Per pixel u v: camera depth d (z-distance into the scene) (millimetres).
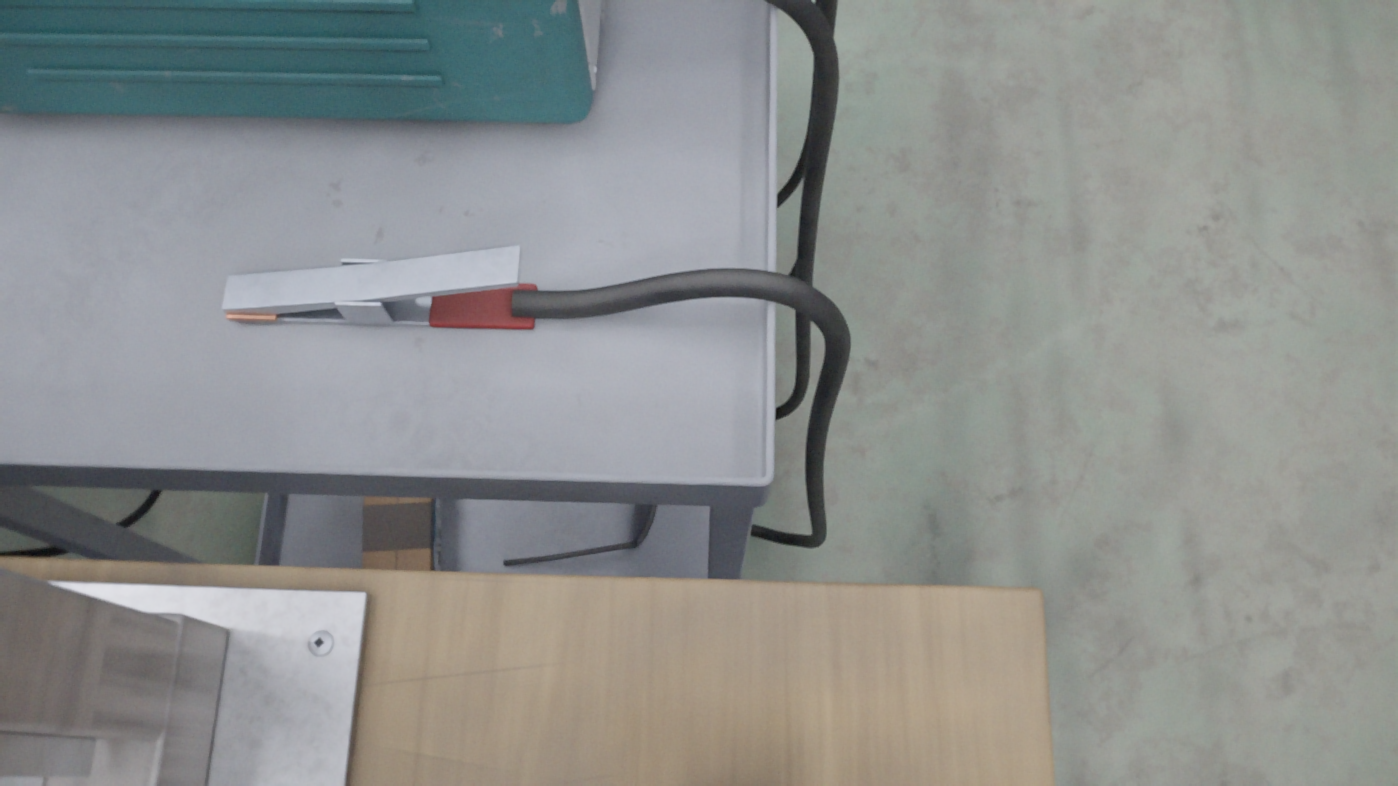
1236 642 1315
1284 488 1375
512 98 588
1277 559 1347
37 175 625
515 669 424
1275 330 1442
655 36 656
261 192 622
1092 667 1305
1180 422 1402
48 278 605
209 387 586
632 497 571
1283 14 1599
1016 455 1387
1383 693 1297
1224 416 1405
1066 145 1527
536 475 541
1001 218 1491
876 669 425
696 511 1211
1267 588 1336
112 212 618
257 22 532
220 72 569
